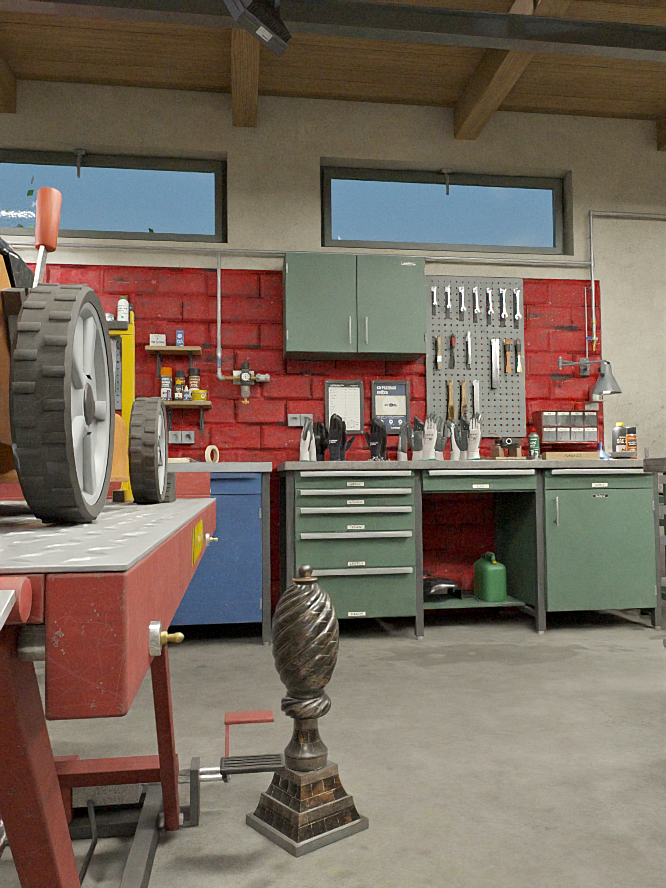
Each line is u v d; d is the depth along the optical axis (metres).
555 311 4.550
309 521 3.587
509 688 2.798
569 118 4.614
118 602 0.365
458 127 4.397
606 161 4.637
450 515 4.394
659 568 3.859
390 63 4.022
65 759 1.728
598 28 3.380
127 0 3.076
